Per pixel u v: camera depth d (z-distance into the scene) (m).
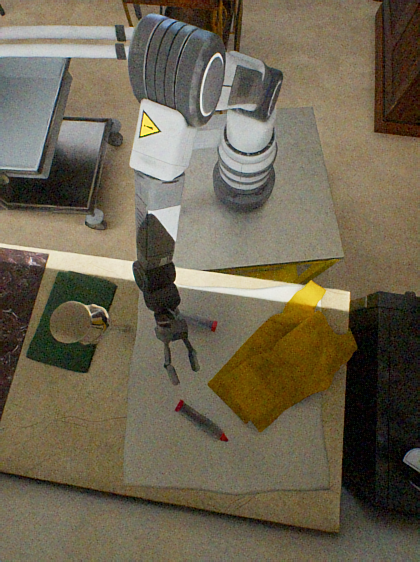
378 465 0.586
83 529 0.445
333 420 0.553
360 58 1.883
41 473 0.540
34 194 1.450
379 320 0.655
